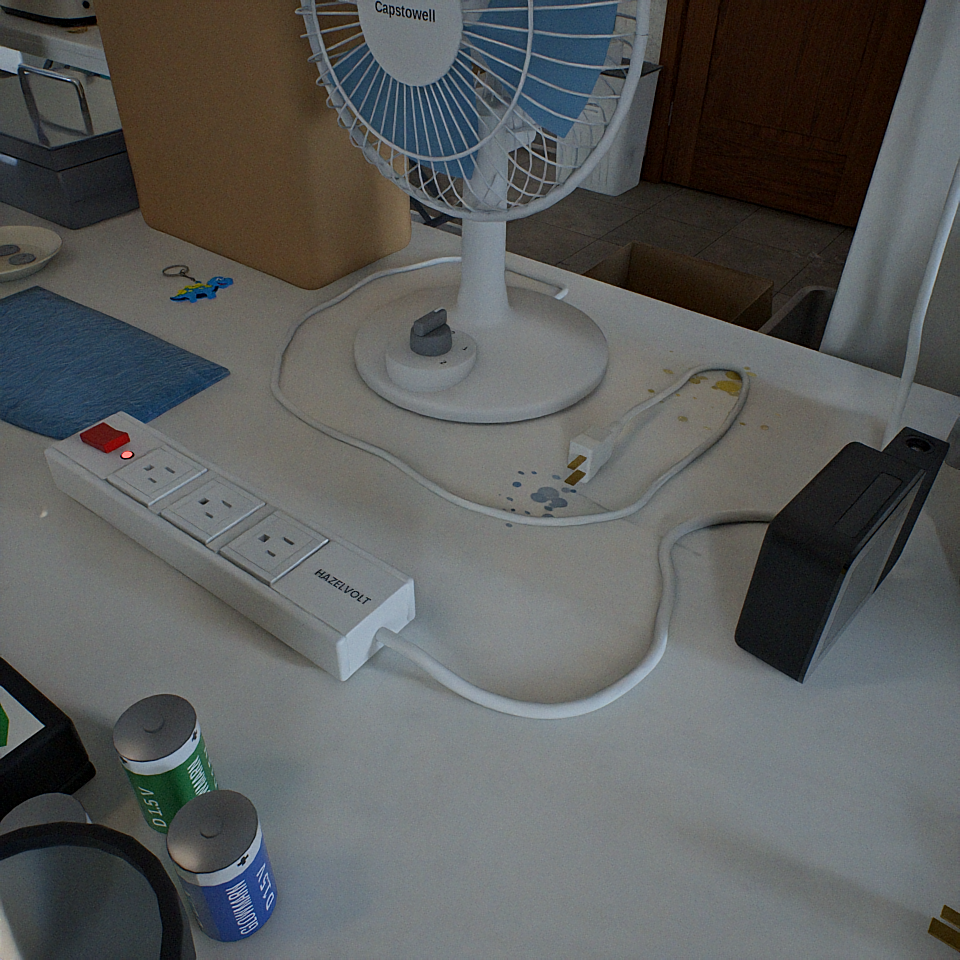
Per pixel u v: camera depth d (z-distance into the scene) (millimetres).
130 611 478
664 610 477
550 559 518
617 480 581
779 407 656
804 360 714
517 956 339
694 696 440
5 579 496
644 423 635
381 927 347
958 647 470
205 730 418
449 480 577
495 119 578
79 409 625
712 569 515
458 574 507
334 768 403
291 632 443
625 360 708
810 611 411
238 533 478
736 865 370
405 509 552
